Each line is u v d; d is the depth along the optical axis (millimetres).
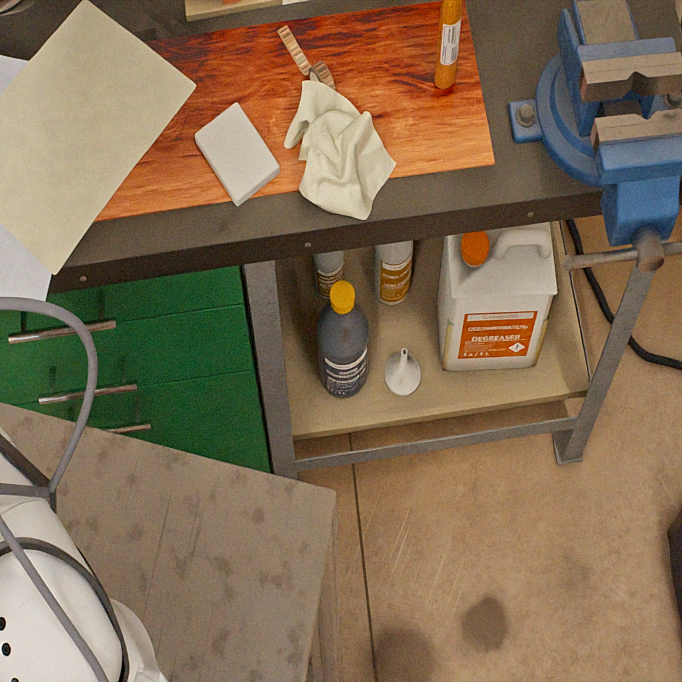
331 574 1297
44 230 1327
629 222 1219
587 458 2126
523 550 2064
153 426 1766
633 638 1996
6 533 725
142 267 1337
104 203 1338
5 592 760
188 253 1327
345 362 1871
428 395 1984
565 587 2035
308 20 1434
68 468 1208
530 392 1981
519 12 1438
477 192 1338
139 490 1198
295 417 1974
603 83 1210
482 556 2062
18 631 751
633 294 1624
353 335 1837
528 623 2013
